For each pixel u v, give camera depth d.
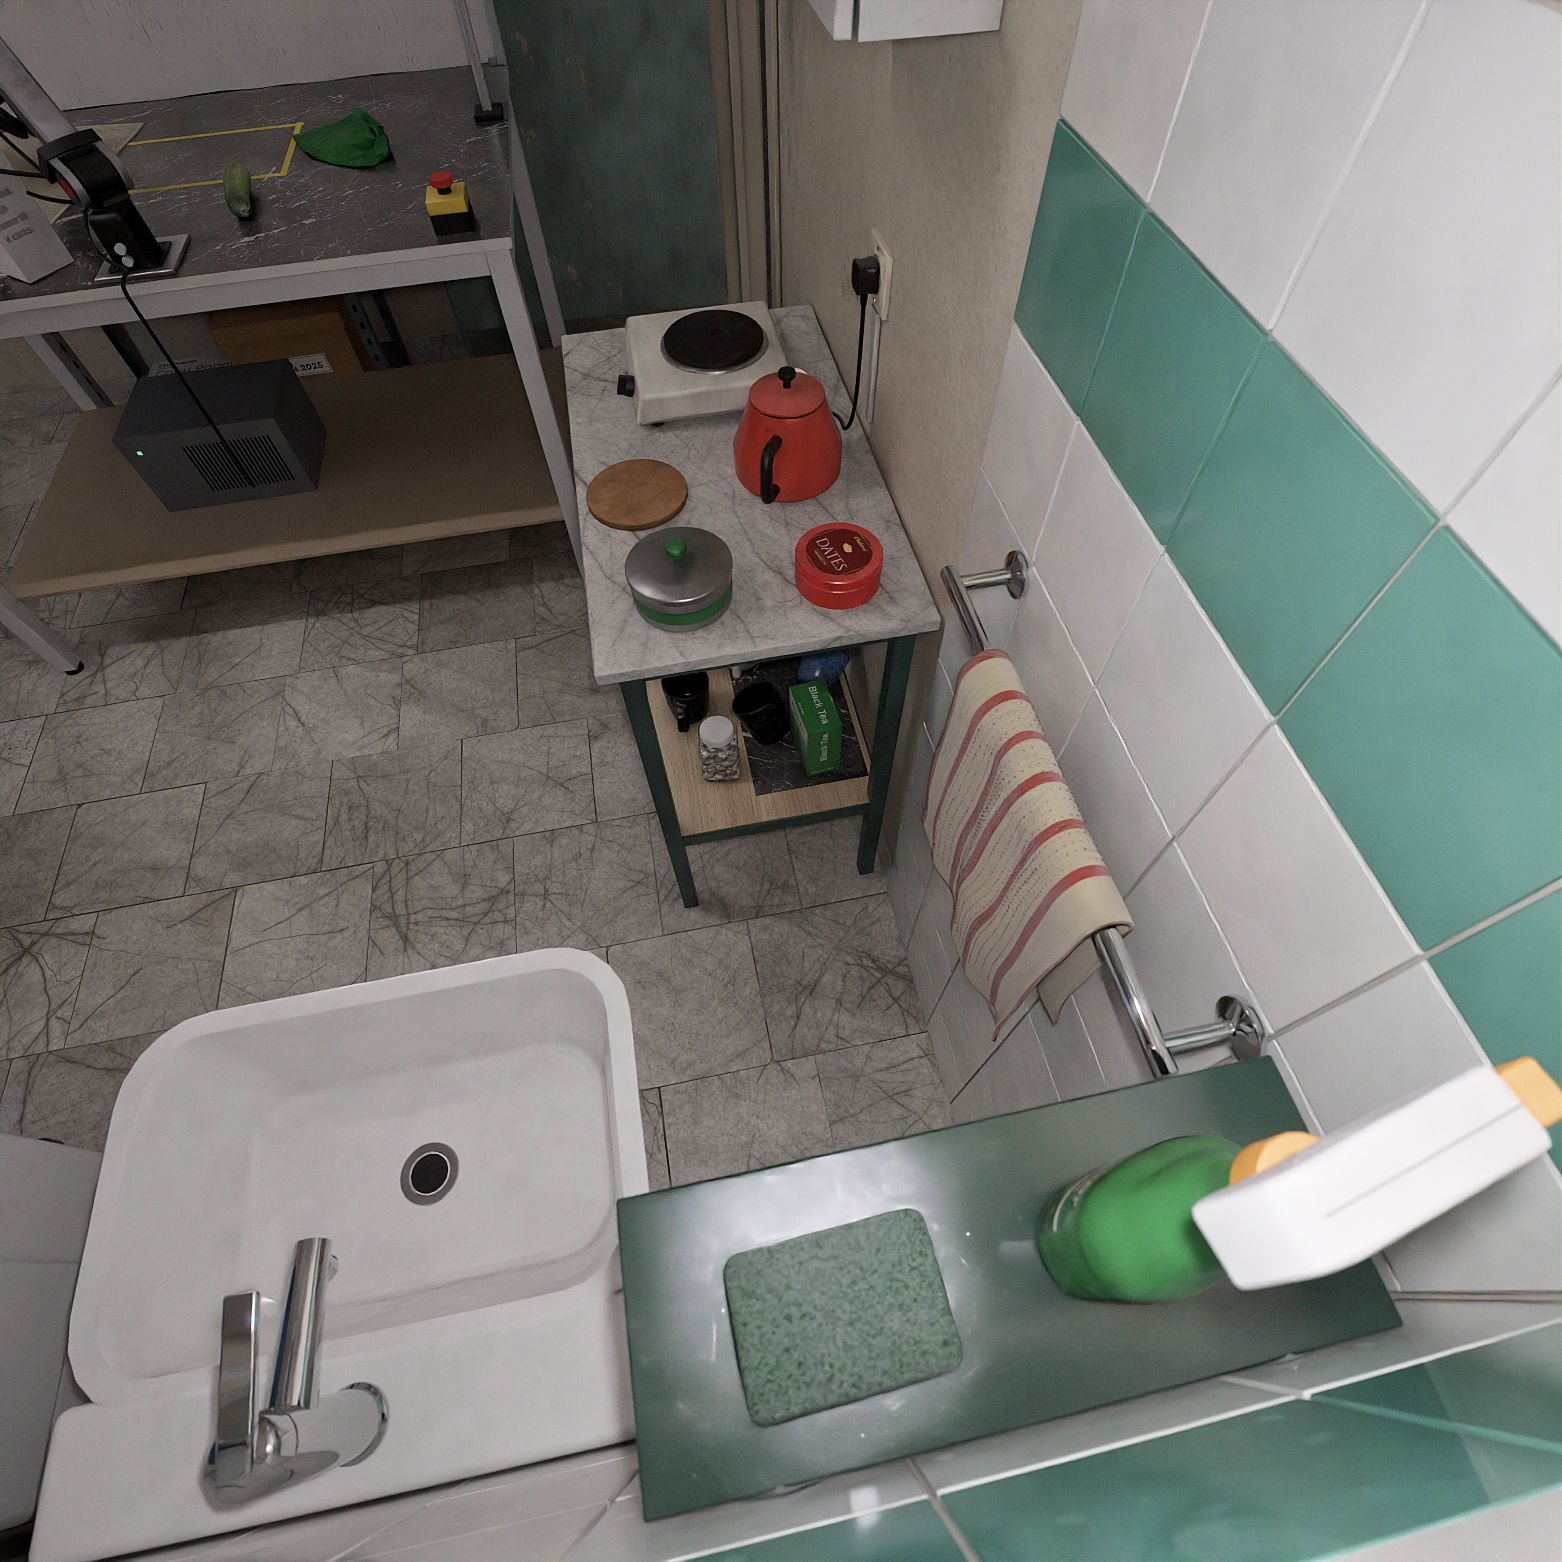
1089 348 0.602
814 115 1.254
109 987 1.649
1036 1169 0.412
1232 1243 0.226
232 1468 0.464
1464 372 0.331
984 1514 0.263
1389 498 0.377
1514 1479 0.193
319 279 1.453
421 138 1.683
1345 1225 0.204
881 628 1.060
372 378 2.371
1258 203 0.420
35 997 1.641
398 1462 0.586
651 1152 1.470
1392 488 0.374
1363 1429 0.256
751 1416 0.337
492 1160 0.818
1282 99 0.392
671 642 1.053
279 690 2.053
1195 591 0.532
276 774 1.918
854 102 1.056
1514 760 0.339
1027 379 0.706
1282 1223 0.211
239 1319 0.493
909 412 1.064
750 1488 0.348
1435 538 0.357
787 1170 0.414
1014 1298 0.383
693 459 1.249
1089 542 0.653
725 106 2.208
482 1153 0.822
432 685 2.052
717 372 1.258
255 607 2.209
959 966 1.265
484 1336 0.626
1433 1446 0.227
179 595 2.239
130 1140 0.708
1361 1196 0.205
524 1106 0.845
